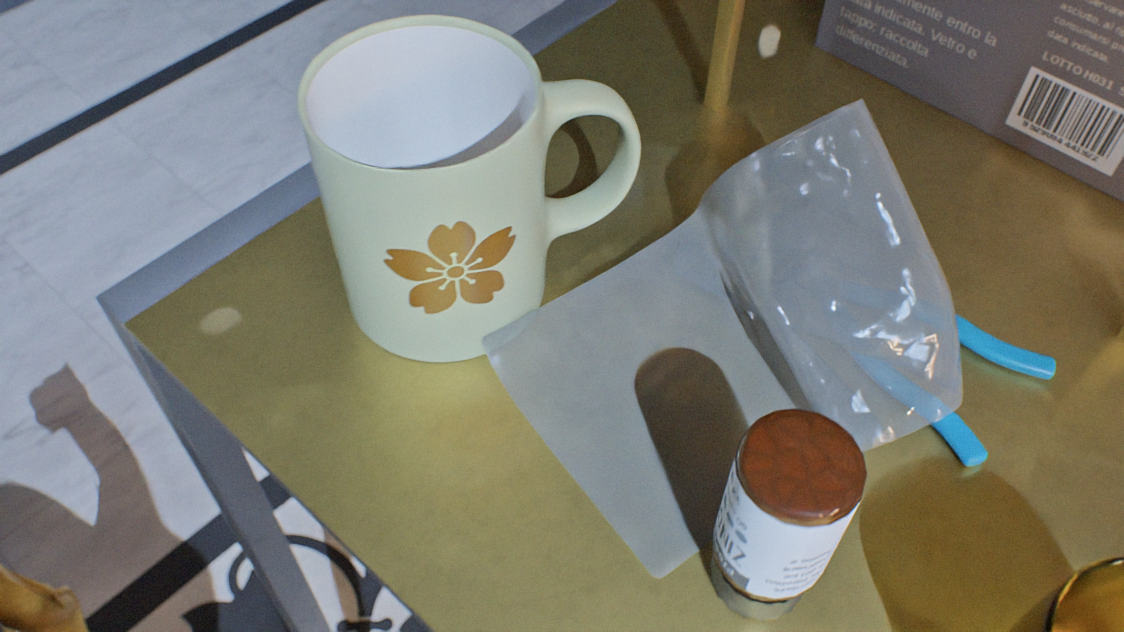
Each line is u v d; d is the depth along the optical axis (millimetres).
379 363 455
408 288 414
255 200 519
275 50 2301
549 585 390
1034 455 429
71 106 2170
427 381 449
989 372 456
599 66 592
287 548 703
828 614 383
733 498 329
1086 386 451
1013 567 396
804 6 632
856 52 588
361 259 411
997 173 538
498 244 407
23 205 1981
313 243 501
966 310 478
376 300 429
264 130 2128
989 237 509
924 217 517
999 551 401
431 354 450
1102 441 433
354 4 2416
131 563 1512
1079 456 429
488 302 431
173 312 472
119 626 1451
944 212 519
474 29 417
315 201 520
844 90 581
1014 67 523
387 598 1482
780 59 598
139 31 2340
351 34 411
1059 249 504
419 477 419
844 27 583
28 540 1534
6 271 1873
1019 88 528
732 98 575
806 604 386
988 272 494
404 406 441
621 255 498
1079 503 414
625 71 590
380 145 461
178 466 1618
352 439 430
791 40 610
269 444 428
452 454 426
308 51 2300
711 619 382
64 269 1878
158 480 1601
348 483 417
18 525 1550
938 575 394
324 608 1472
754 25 619
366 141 452
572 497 414
